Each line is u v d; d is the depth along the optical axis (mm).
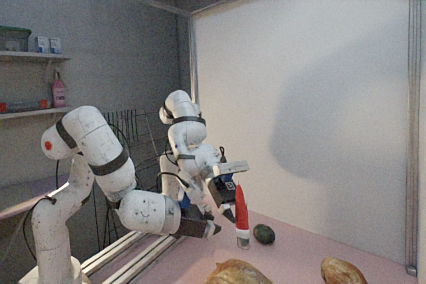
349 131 707
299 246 747
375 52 648
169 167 835
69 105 1551
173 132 667
